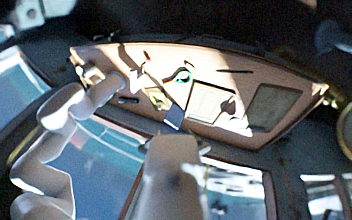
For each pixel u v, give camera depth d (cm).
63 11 61.5
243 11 66.8
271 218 35.4
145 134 62.5
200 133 67.7
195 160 13.6
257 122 46.2
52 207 7.7
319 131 81.7
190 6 77.4
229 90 40.0
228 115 49.5
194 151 15.6
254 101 39.0
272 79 30.6
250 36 79.5
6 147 25.1
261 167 57.0
